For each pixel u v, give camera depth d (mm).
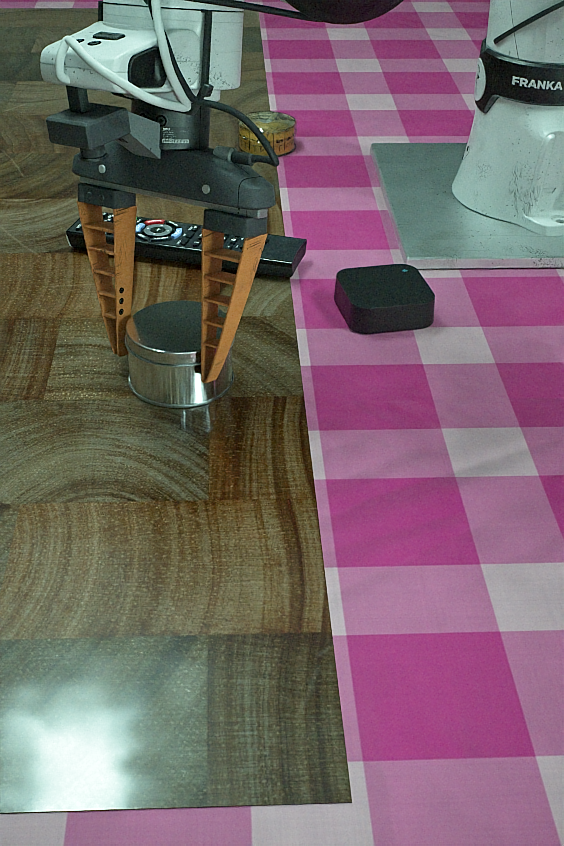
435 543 680
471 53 1492
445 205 1059
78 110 675
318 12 627
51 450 751
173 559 664
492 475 736
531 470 741
